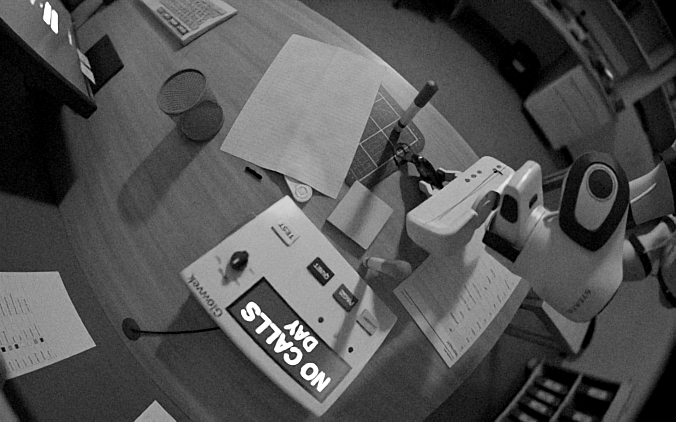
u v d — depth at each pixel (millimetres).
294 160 371
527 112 1256
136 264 337
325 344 257
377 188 370
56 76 206
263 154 379
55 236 304
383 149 382
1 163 215
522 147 1226
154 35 448
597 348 514
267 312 256
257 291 264
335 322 275
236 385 298
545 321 332
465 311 323
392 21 1422
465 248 347
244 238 290
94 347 237
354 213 349
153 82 414
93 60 425
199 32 431
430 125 398
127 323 310
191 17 435
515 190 172
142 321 316
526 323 962
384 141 386
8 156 241
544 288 148
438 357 308
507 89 1336
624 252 183
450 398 880
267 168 371
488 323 316
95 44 441
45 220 295
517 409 642
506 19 1228
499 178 271
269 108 398
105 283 326
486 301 325
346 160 376
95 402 159
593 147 878
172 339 312
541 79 1156
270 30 443
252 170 370
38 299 190
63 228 339
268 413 286
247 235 293
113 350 268
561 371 577
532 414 578
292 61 422
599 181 106
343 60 422
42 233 272
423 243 279
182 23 432
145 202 360
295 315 264
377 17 1426
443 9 1514
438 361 306
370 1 1473
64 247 314
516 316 979
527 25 1087
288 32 441
